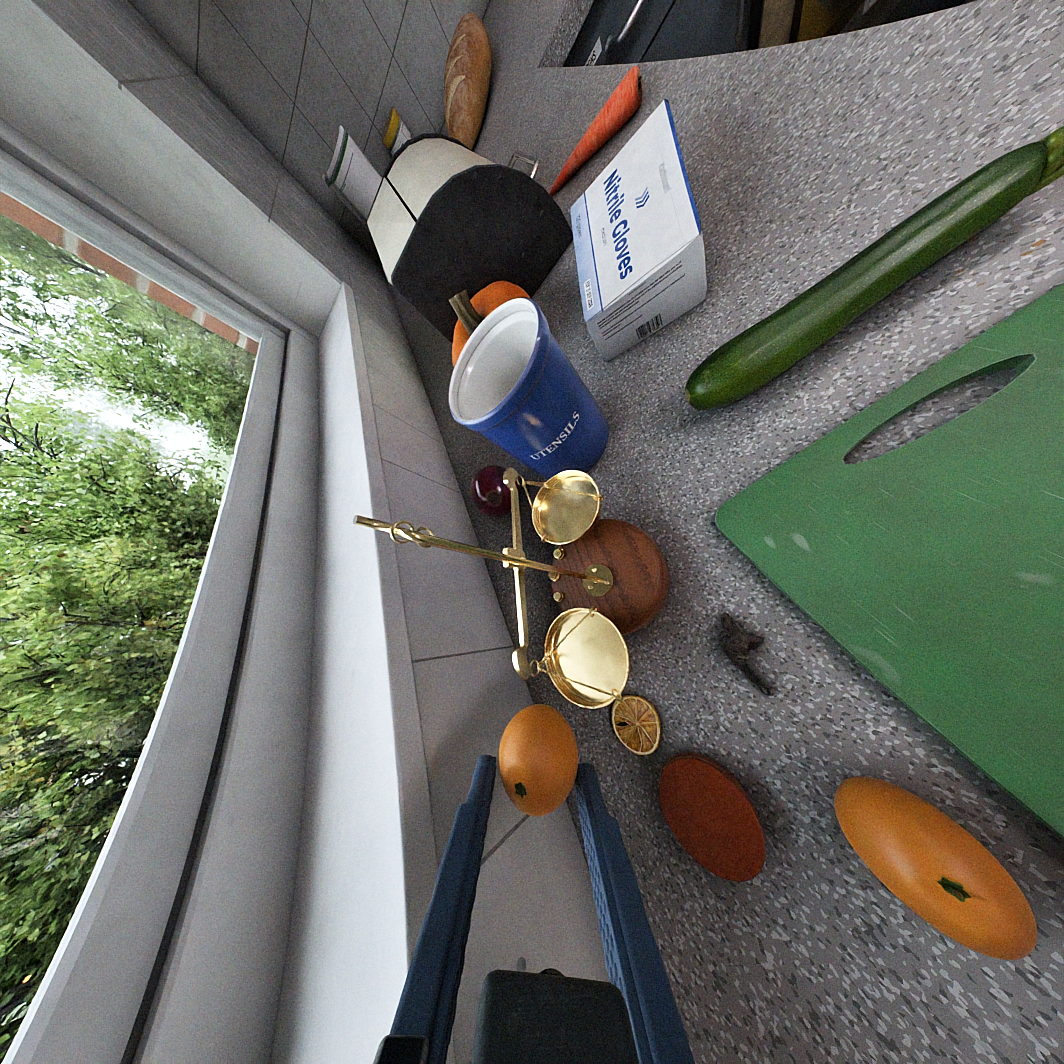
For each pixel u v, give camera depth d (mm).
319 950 204
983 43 237
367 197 885
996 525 171
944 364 196
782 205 288
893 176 244
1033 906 155
